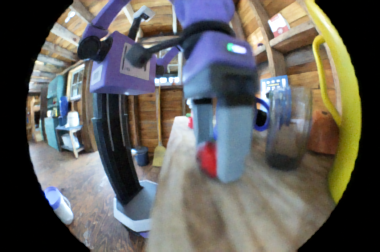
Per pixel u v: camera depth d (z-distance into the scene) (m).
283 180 0.070
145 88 0.480
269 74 0.623
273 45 0.388
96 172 0.902
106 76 0.254
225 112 0.070
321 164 0.055
